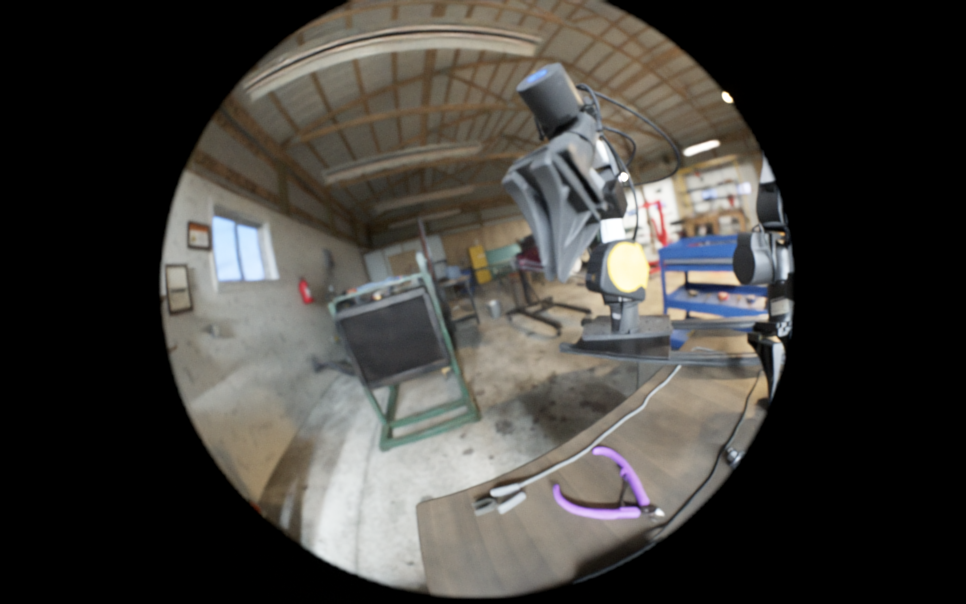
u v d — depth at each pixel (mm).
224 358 811
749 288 687
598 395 1132
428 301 1235
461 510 158
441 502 171
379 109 2869
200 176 579
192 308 583
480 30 862
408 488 780
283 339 1626
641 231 8186
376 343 1168
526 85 151
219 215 977
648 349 305
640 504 96
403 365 1222
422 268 2259
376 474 880
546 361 1735
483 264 8445
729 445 81
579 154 173
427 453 1028
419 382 1935
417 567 320
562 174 154
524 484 174
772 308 100
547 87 140
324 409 1656
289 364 1591
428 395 1674
